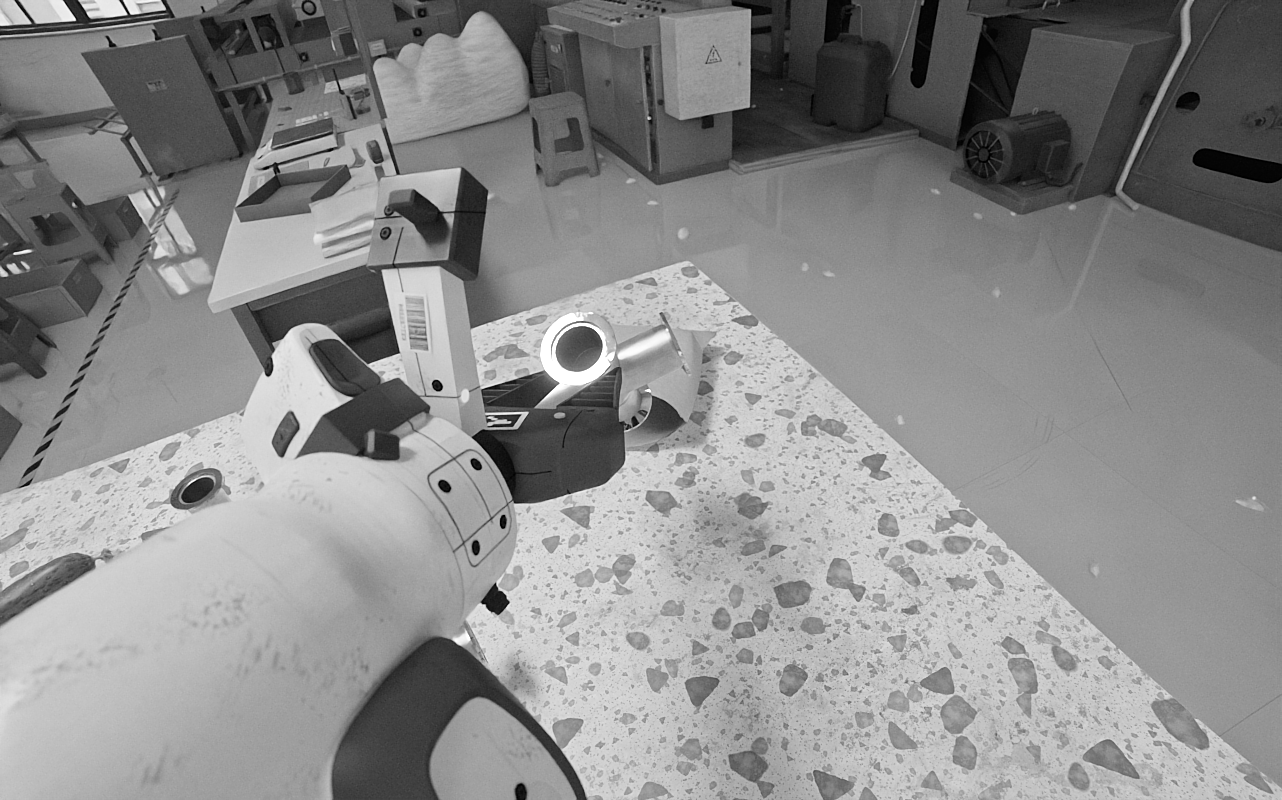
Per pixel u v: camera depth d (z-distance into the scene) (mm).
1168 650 1317
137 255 3619
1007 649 514
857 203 3156
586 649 556
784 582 590
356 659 156
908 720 480
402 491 199
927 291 2497
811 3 4289
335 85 2936
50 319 2989
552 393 483
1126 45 2550
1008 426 1896
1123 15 3032
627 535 647
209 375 2497
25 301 2897
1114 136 2862
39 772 100
